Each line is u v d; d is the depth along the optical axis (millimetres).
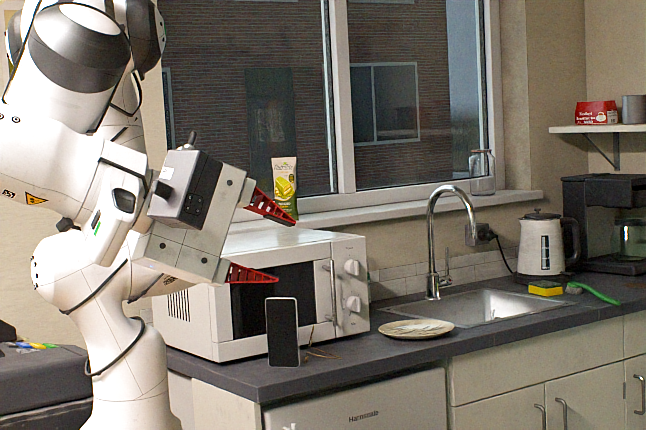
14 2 2508
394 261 3244
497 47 3619
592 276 3404
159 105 2747
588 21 3674
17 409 1597
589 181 3432
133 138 1473
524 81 3556
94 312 1434
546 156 3613
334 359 2469
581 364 2896
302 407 2346
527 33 3525
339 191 3289
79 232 1448
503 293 3196
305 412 2351
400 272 3237
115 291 1442
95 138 1002
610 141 3649
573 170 3698
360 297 2668
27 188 964
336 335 2632
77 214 993
